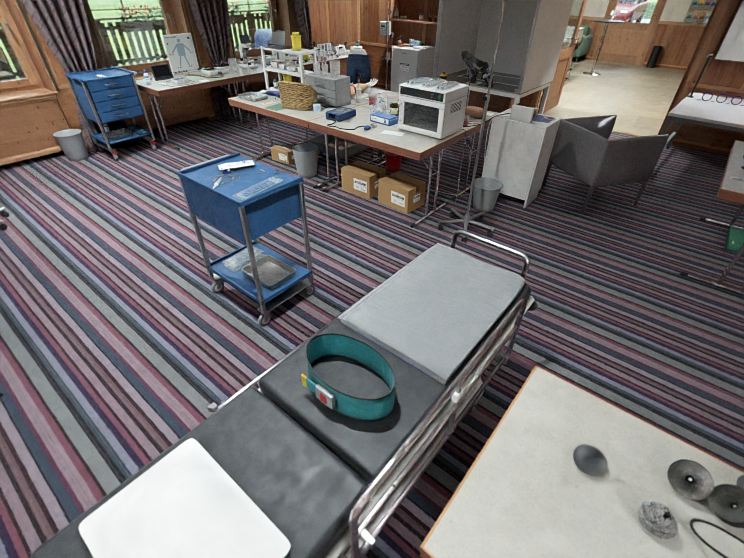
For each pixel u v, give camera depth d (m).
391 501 1.549
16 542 1.626
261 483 1.117
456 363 1.429
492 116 3.977
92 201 4.021
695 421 2.102
